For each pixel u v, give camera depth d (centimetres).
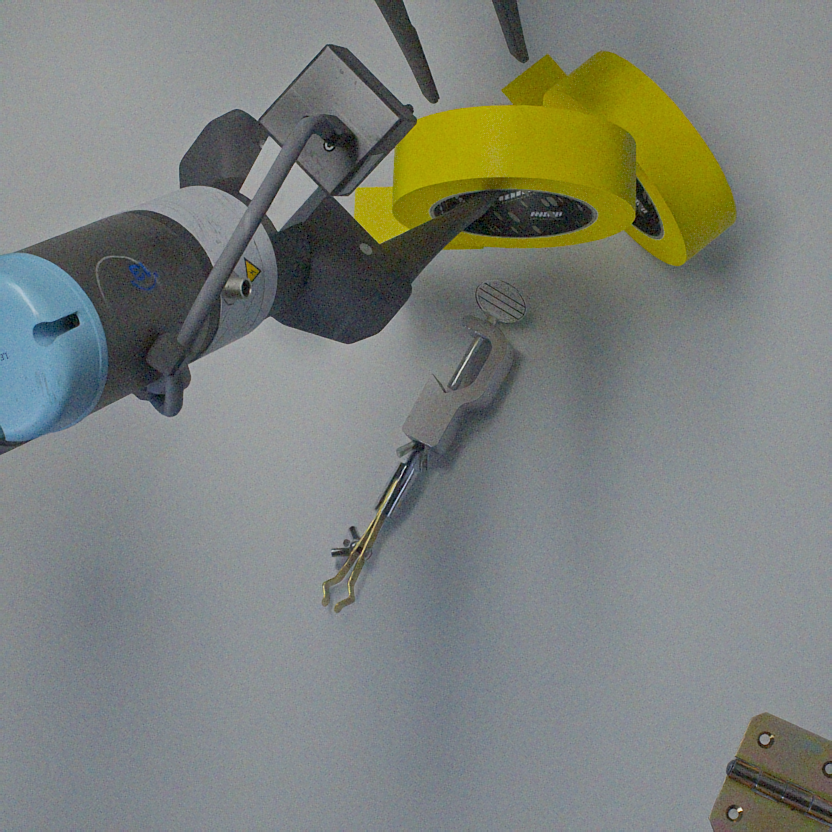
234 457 118.7
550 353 119.8
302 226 86.6
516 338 120.0
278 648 116.6
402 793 115.1
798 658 116.4
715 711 115.9
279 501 118.2
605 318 120.2
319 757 115.5
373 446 118.8
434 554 117.6
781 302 120.3
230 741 115.7
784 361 119.6
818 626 116.7
